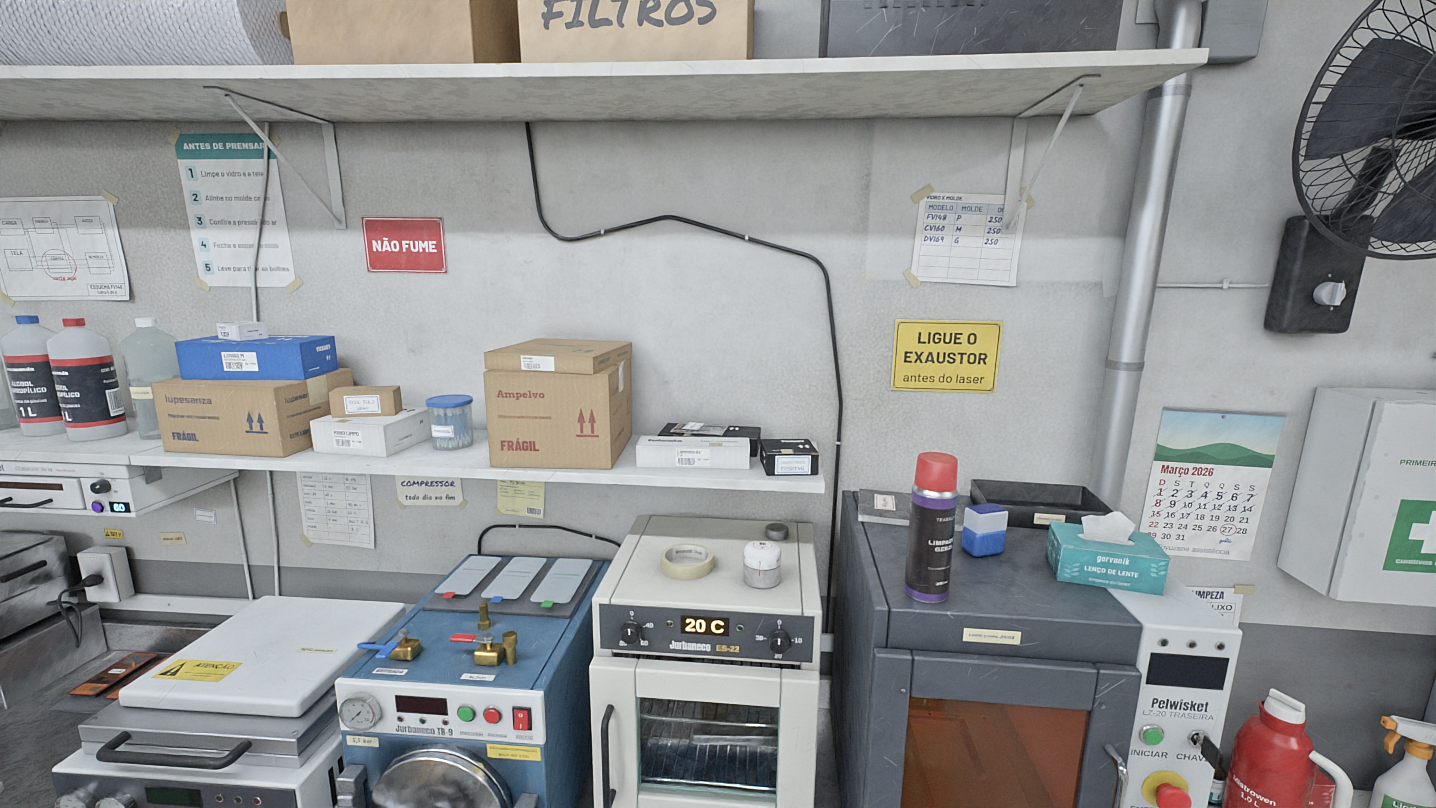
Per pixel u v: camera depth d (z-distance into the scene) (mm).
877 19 899
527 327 1289
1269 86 1076
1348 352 1156
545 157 1211
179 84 978
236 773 981
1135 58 824
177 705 1034
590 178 1212
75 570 1525
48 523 1502
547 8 911
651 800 1023
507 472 1091
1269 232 1124
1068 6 879
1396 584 1108
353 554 1446
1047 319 1191
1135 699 795
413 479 1387
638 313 1261
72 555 1516
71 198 1316
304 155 1254
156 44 1011
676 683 971
